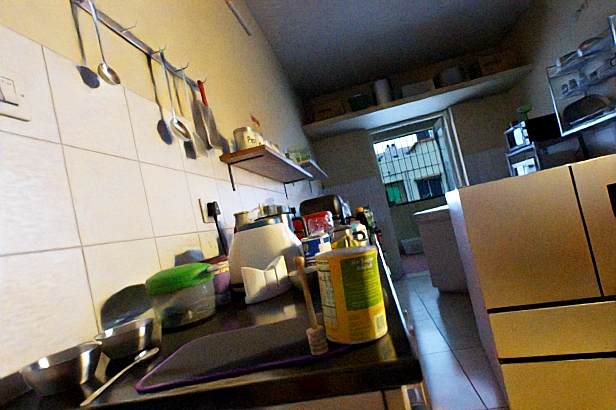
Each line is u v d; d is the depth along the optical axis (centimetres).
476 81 347.9
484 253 130.7
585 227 120.2
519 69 341.3
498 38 381.3
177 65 109.7
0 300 43.8
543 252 124.1
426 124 620.5
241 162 134.0
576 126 263.7
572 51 279.9
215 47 150.4
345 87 425.4
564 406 123.8
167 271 62.1
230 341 45.1
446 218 297.3
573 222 120.6
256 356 37.3
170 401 32.6
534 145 292.3
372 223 239.5
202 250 97.6
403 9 282.8
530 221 125.1
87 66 69.5
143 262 72.0
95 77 70.4
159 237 79.3
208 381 34.1
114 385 39.0
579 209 121.5
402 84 418.8
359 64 368.6
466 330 223.2
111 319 60.4
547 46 310.5
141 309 68.2
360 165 427.1
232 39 180.3
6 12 54.4
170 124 88.9
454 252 298.2
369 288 35.1
